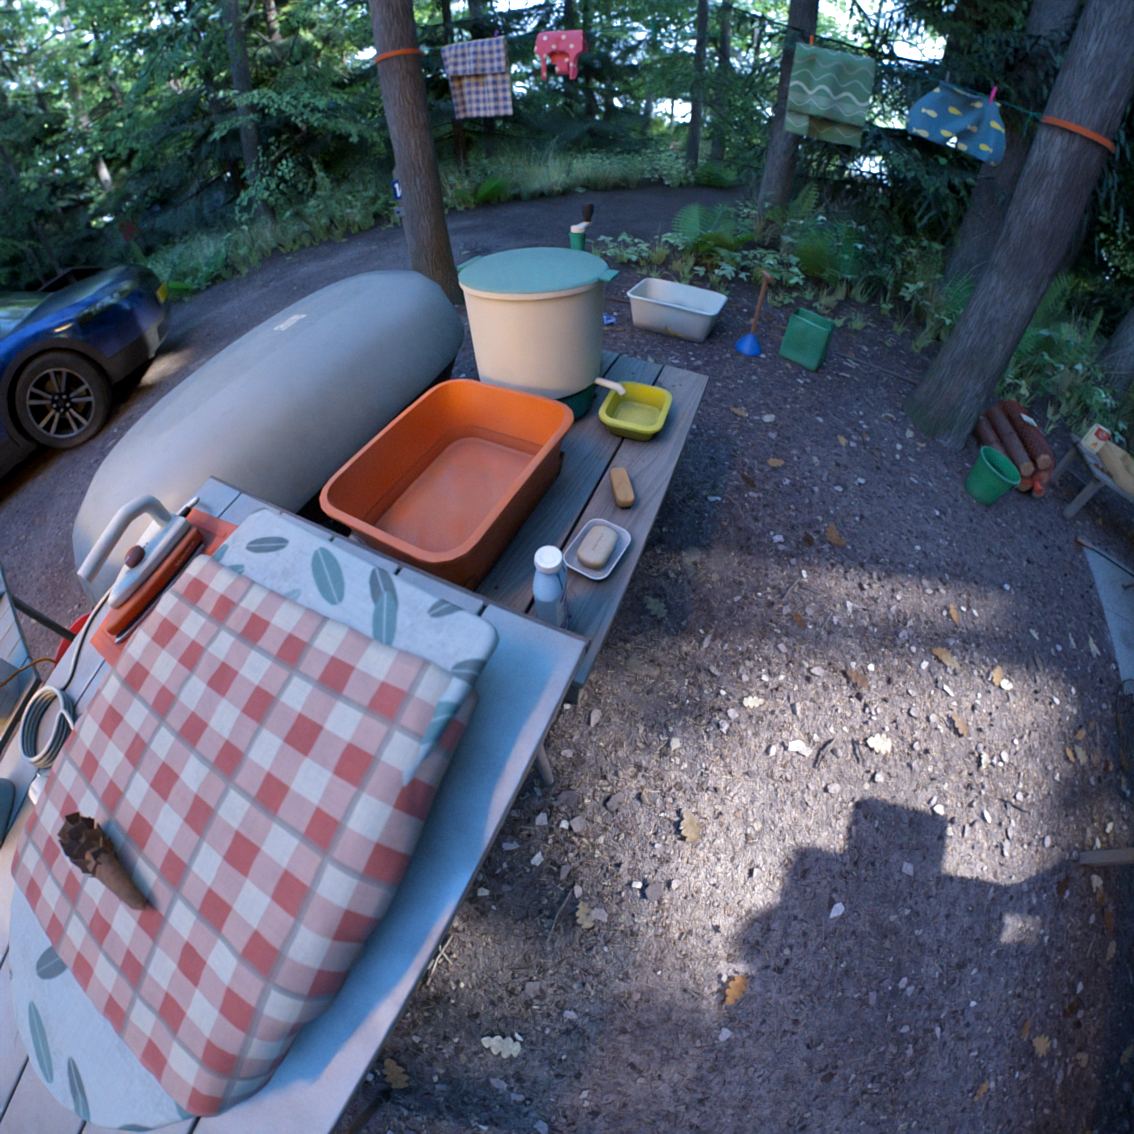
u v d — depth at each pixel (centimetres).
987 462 129.6
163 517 38.9
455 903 24.4
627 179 542.3
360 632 28.3
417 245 211.6
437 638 28.0
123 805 19.6
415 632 28.3
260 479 77.9
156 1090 8.5
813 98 94.5
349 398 92.1
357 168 473.6
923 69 165.0
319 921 17.2
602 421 93.6
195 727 23.5
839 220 281.6
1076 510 129.6
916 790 83.3
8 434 149.7
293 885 18.3
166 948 14.6
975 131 71.9
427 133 161.4
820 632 111.9
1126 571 114.4
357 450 97.0
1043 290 92.2
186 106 321.5
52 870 15.2
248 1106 12.6
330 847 19.7
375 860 19.9
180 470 67.9
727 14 417.7
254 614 28.8
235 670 26.3
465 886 25.2
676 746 96.7
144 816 19.5
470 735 31.6
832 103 91.9
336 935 17.3
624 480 84.2
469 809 28.4
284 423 80.6
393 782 22.4
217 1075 10.3
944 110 72.4
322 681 25.8
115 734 22.4
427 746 24.0
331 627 28.2
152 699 24.5
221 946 15.5
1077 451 129.3
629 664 109.5
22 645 36.9
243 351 91.6
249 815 20.6
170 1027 11.4
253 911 17.1
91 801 19.2
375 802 21.4
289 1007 14.2
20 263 315.9
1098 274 252.1
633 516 83.2
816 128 107.0
